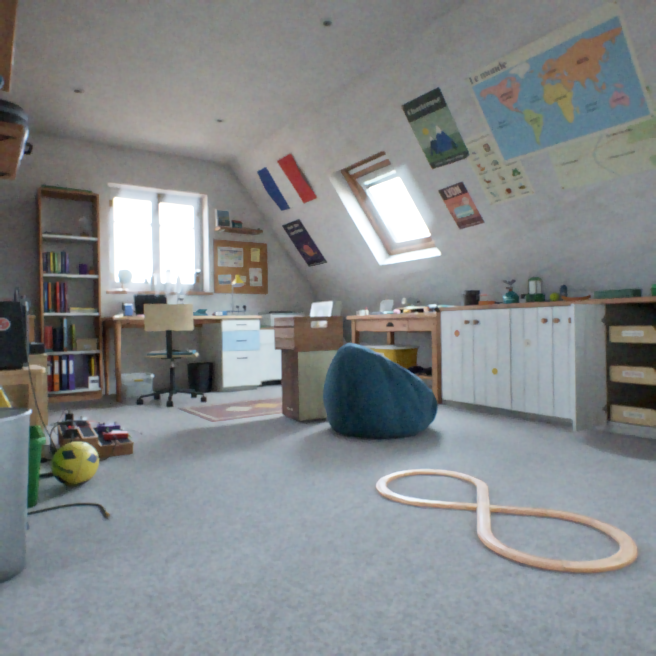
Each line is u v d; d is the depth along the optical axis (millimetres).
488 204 3658
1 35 1679
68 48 3284
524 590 1236
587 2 2487
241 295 5771
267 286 5928
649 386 3201
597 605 1166
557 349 3162
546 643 1032
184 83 3783
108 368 4923
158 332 5272
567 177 3127
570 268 3538
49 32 3103
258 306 5884
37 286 4686
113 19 2983
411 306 4771
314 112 4250
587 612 1138
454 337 3860
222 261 5637
